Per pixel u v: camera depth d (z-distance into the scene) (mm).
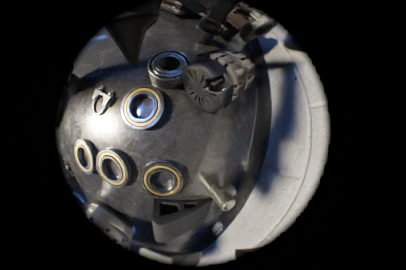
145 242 148
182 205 193
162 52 166
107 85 159
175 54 175
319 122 61
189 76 150
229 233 163
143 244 139
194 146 231
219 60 116
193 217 179
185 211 172
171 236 124
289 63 143
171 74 173
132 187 178
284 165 149
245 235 111
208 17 112
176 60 183
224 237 162
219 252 105
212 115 247
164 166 188
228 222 198
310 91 84
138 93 171
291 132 155
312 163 65
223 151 257
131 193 174
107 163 159
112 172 162
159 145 206
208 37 209
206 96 161
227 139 261
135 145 188
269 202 134
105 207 120
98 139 153
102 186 143
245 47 338
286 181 121
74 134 113
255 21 96
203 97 168
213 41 265
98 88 138
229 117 265
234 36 321
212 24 139
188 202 210
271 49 221
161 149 207
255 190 202
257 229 100
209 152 243
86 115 136
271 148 212
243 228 140
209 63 115
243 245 80
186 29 229
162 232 108
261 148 241
